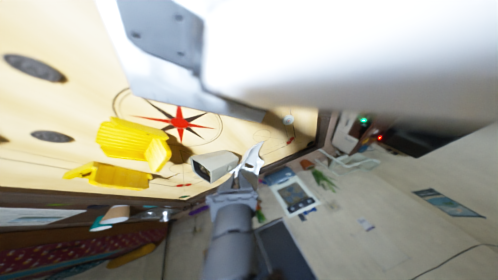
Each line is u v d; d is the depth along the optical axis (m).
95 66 0.148
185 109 0.228
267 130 0.365
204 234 2.027
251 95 0.075
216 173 0.293
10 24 0.111
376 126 1.101
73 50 0.134
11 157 0.190
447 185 1.200
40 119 0.167
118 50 0.137
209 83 0.085
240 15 0.053
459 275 1.196
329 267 1.439
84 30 0.126
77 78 0.150
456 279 1.185
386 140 1.226
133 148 0.246
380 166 1.794
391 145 1.216
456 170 1.060
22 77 0.135
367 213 1.697
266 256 1.742
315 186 2.125
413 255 1.349
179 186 0.435
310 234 1.691
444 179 1.187
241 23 0.053
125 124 0.197
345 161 2.042
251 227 0.162
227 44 0.064
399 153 1.375
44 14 0.113
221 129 0.298
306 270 1.540
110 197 0.332
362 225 1.623
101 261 1.381
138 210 0.834
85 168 0.228
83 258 1.173
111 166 0.261
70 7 0.114
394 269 1.316
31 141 0.183
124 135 0.220
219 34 0.067
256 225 1.931
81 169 0.229
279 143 0.450
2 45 0.117
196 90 0.198
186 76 0.178
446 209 1.372
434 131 0.864
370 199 1.800
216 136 0.310
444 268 1.244
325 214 1.808
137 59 0.147
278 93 0.052
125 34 0.126
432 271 1.249
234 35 0.058
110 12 0.117
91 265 1.318
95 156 0.237
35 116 0.163
